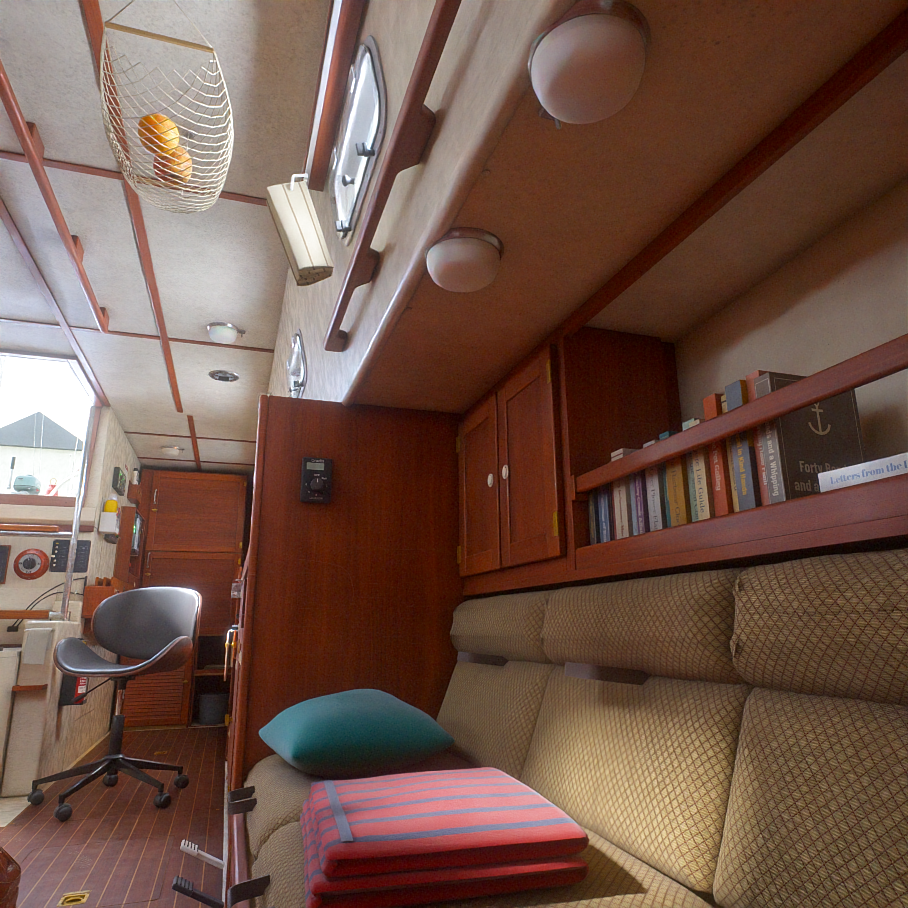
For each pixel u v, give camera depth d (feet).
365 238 3.896
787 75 2.400
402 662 5.459
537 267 3.671
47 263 7.688
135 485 15.417
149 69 5.036
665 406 4.431
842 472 2.381
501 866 2.285
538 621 4.091
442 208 3.118
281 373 9.701
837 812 1.895
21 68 5.017
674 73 2.387
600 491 3.968
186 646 9.635
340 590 5.441
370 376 5.245
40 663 9.671
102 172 6.137
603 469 3.735
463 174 2.872
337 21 3.893
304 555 5.418
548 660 4.052
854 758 1.934
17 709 9.584
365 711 4.207
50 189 6.066
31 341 9.761
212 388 11.737
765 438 2.712
